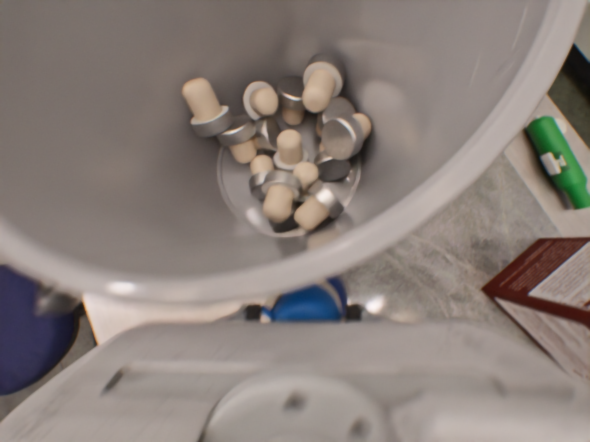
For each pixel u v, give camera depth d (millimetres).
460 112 90
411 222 61
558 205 274
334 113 261
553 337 219
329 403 59
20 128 119
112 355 93
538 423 51
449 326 112
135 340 105
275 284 64
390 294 287
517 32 74
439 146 88
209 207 262
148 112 211
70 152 139
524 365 79
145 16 182
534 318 222
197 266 92
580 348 196
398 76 179
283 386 59
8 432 61
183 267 89
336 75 238
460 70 106
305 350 95
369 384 78
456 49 114
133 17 176
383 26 175
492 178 285
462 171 61
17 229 82
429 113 128
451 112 100
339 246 63
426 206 61
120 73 183
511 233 276
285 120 307
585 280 187
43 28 137
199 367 88
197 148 282
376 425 59
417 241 289
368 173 250
